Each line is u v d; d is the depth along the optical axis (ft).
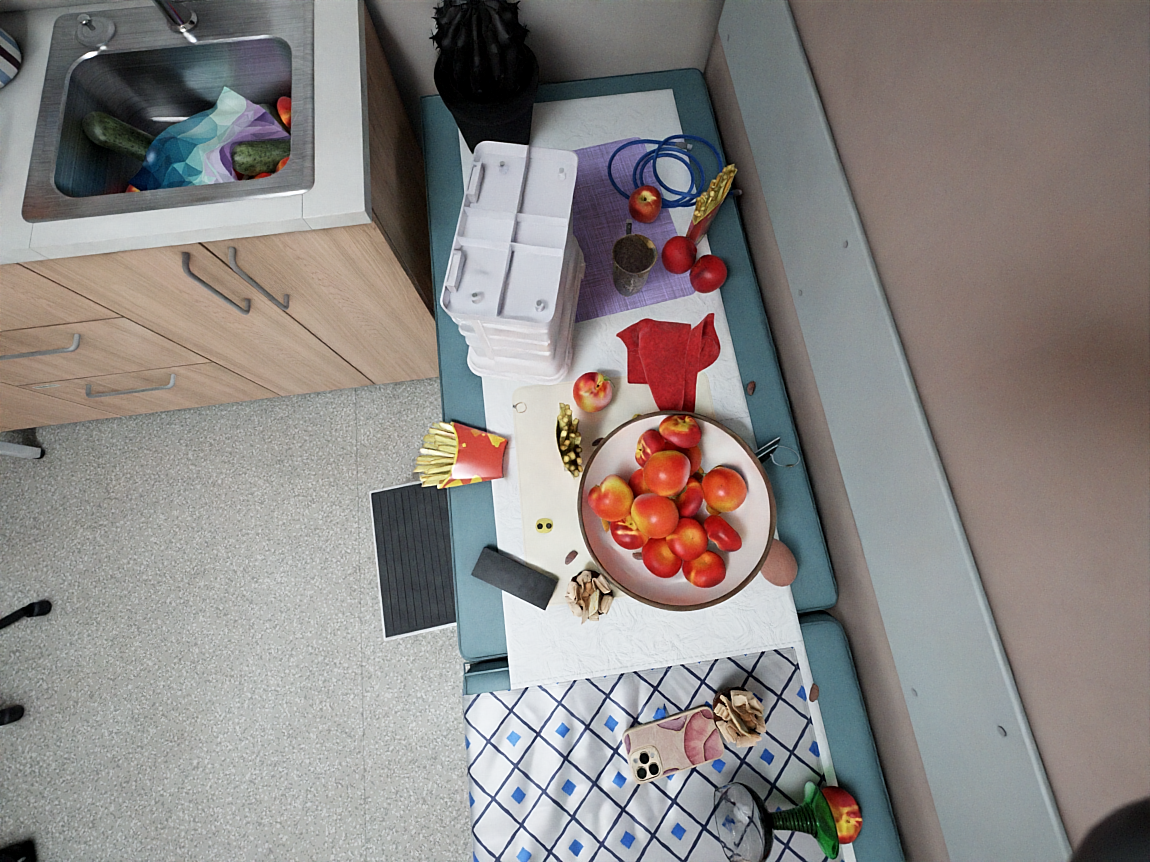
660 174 3.270
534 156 2.272
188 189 2.449
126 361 3.760
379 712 4.489
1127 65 1.190
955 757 2.007
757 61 2.860
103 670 4.575
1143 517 1.277
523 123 3.017
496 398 2.865
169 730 4.449
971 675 1.867
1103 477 1.359
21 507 4.959
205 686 4.542
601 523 2.598
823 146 2.346
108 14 2.740
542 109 3.407
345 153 2.517
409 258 3.241
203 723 4.464
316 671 4.576
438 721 4.471
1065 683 1.544
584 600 2.358
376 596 4.747
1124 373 1.278
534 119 3.385
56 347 3.424
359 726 4.460
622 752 2.397
